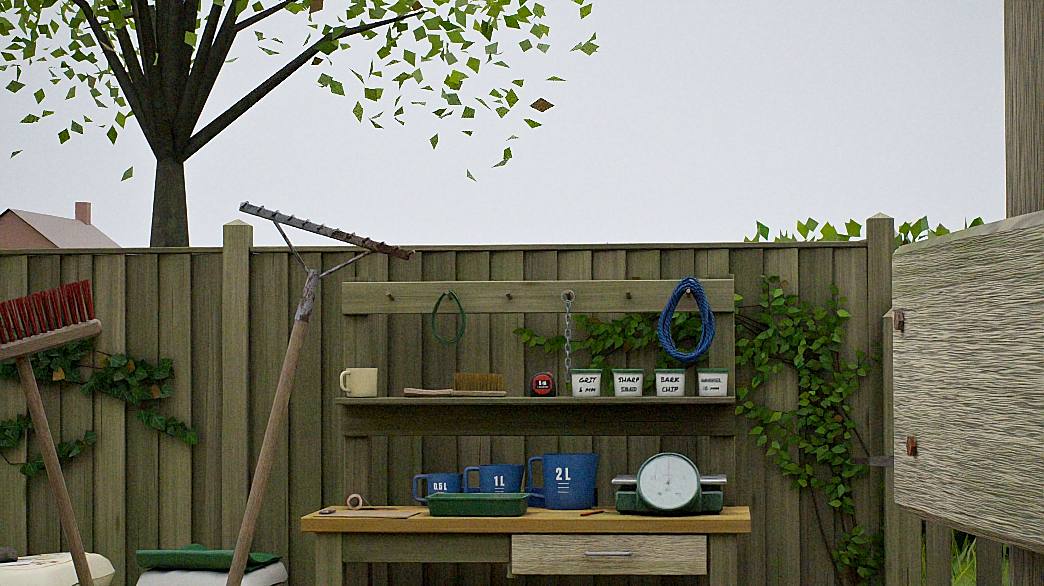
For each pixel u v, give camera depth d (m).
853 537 6.135
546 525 5.605
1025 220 0.661
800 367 6.154
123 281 6.360
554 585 6.225
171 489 6.334
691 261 6.213
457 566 6.252
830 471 6.159
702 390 5.918
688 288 5.949
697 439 6.203
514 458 6.248
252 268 6.340
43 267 6.390
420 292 6.085
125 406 6.353
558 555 5.607
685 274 6.216
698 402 5.887
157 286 6.352
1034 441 0.644
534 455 6.249
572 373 5.959
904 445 0.811
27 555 6.368
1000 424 0.680
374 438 6.283
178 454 6.332
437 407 6.071
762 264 6.194
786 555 6.167
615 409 6.026
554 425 6.040
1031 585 0.798
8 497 6.375
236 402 6.305
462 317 6.027
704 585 6.187
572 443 6.234
